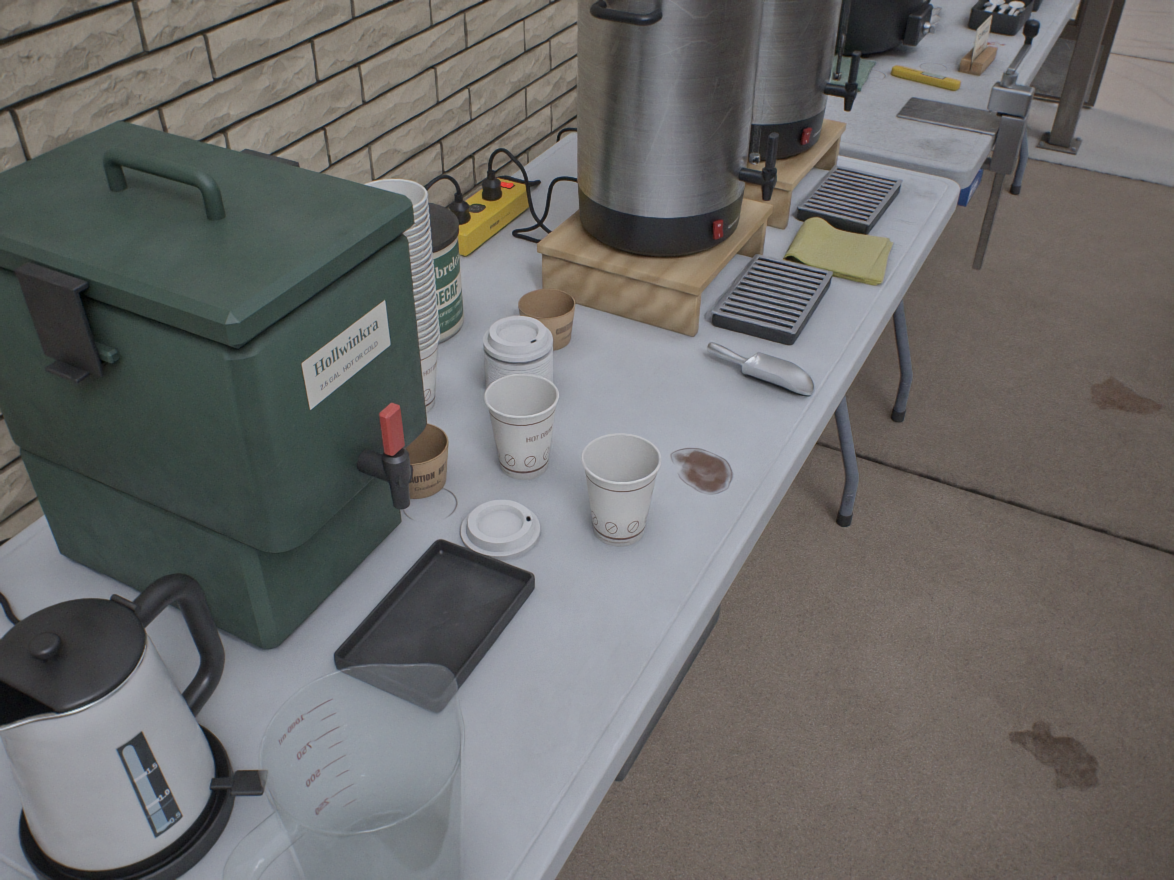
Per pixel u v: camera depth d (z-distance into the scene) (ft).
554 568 4.129
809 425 4.839
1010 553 7.713
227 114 5.033
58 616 2.940
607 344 5.329
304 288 3.033
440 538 4.250
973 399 9.151
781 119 6.092
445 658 3.765
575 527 4.307
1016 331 9.983
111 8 4.338
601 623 3.916
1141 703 6.697
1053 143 13.185
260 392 3.015
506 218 6.230
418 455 4.580
